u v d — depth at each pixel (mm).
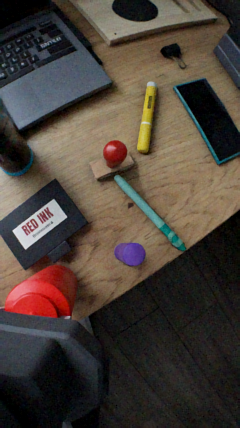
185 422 1041
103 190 368
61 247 334
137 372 1048
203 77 415
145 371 1054
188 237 377
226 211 390
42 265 345
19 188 352
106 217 364
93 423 833
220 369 1099
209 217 385
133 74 396
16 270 340
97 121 378
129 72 396
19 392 66
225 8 504
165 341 1082
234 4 469
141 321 1079
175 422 1035
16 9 322
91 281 352
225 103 414
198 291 1127
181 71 410
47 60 356
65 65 358
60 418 86
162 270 1115
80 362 105
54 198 339
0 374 67
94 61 365
